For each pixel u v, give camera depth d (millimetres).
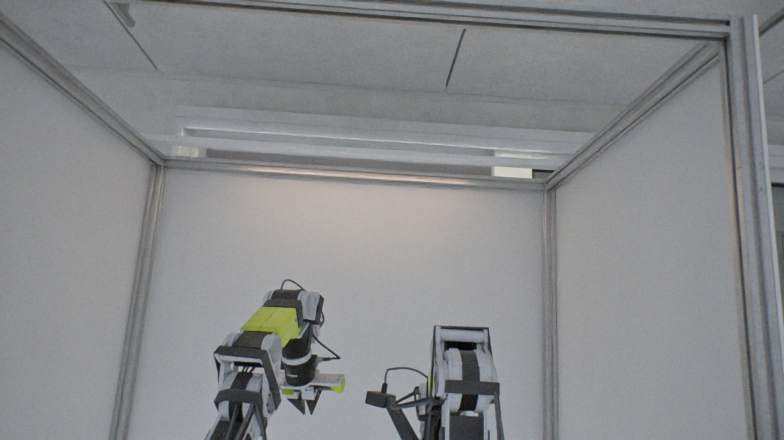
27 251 973
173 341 1409
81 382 1183
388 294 1455
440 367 741
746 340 674
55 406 1092
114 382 1336
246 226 1476
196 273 1446
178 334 1413
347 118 1840
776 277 672
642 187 1014
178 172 1498
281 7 737
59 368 1096
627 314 1043
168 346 1406
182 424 1371
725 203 772
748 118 719
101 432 1288
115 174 1274
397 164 2549
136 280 1406
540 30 748
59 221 1064
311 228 1482
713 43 760
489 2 731
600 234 1188
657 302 937
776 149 1893
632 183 1054
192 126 1808
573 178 1373
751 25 739
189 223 1471
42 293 1024
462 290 1466
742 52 738
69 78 1021
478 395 717
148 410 1374
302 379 1025
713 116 813
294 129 1823
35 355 1016
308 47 1703
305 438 1376
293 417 1384
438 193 1517
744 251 682
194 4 734
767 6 1398
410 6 725
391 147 1943
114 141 1261
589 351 1210
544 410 1402
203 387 1390
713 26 737
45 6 1569
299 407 1083
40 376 1036
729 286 753
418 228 1495
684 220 871
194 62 1841
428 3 733
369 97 1976
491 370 744
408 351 1428
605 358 1128
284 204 1492
